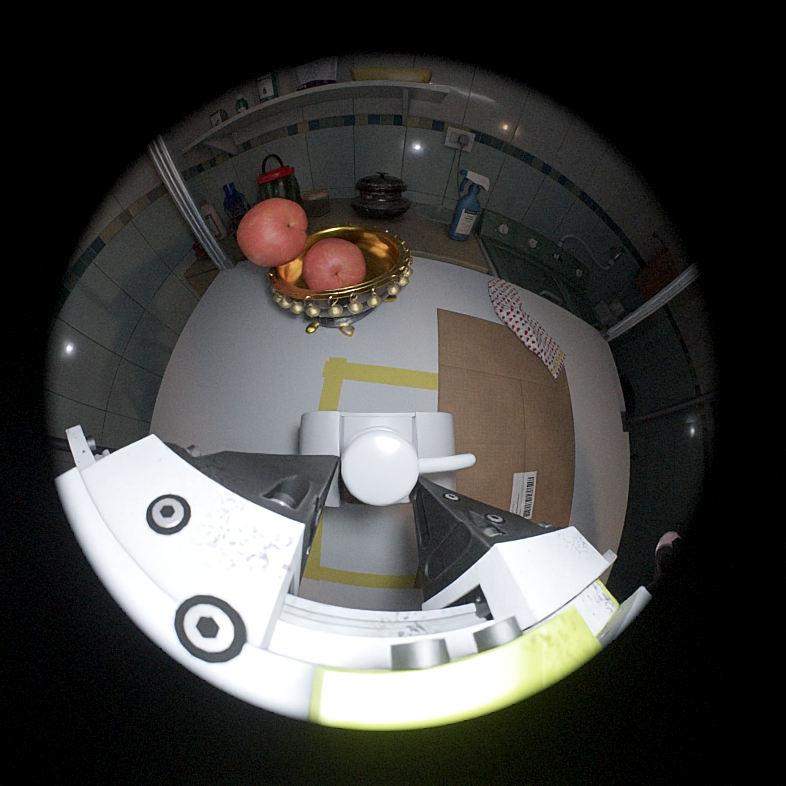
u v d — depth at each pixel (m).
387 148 0.323
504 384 0.240
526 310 0.302
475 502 0.060
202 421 0.204
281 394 0.225
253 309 0.268
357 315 0.248
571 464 0.203
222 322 0.259
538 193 0.324
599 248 0.364
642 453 0.525
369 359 0.245
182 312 0.471
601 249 0.360
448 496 0.063
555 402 0.237
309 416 0.108
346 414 0.112
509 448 0.212
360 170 0.426
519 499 0.189
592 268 0.494
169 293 0.371
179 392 0.213
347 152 0.340
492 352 0.256
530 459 0.207
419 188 0.491
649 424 0.504
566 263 0.510
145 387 0.341
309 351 0.245
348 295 0.158
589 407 0.242
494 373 0.245
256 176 0.363
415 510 0.072
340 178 0.460
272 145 0.238
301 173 0.410
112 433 0.179
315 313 0.170
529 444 0.214
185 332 0.253
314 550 0.166
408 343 0.255
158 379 0.406
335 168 0.410
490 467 0.204
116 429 0.199
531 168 0.234
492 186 0.391
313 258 0.164
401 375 0.240
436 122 0.185
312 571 0.155
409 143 0.293
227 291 0.286
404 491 0.059
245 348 0.244
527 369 0.252
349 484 0.059
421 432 0.104
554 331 0.294
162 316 0.371
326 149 0.316
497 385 0.239
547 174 0.220
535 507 0.184
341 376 0.236
